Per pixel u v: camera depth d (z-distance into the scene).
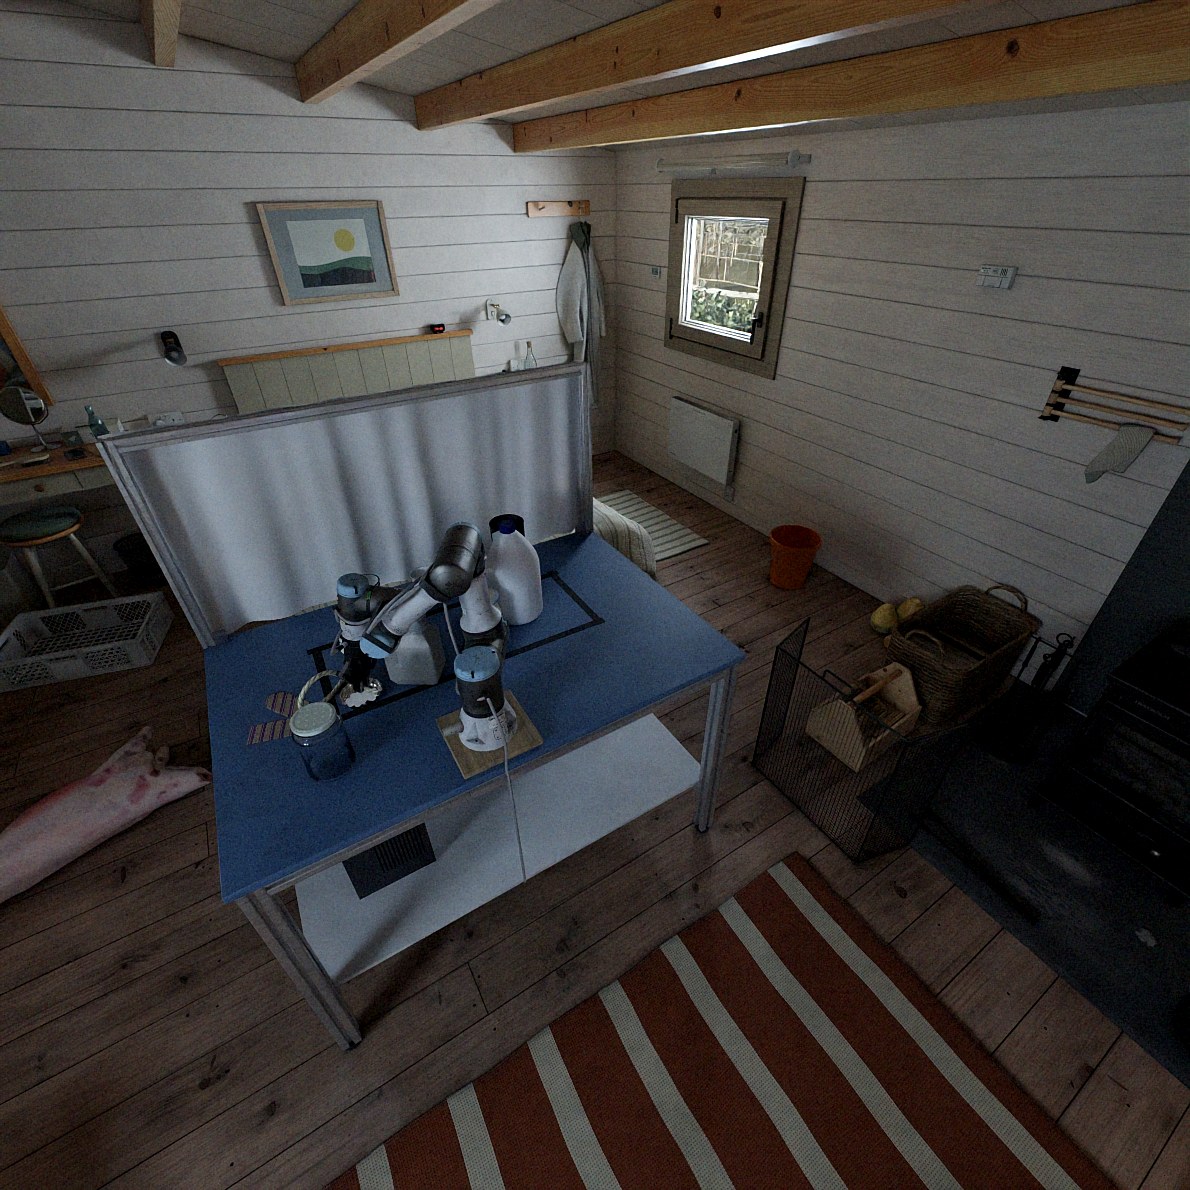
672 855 1.891
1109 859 1.858
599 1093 1.392
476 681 1.151
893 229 2.405
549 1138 1.327
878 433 2.748
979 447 2.385
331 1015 1.371
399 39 1.664
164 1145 1.327
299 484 1.524
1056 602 2.321
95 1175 1.288
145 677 2.606
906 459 2.670
